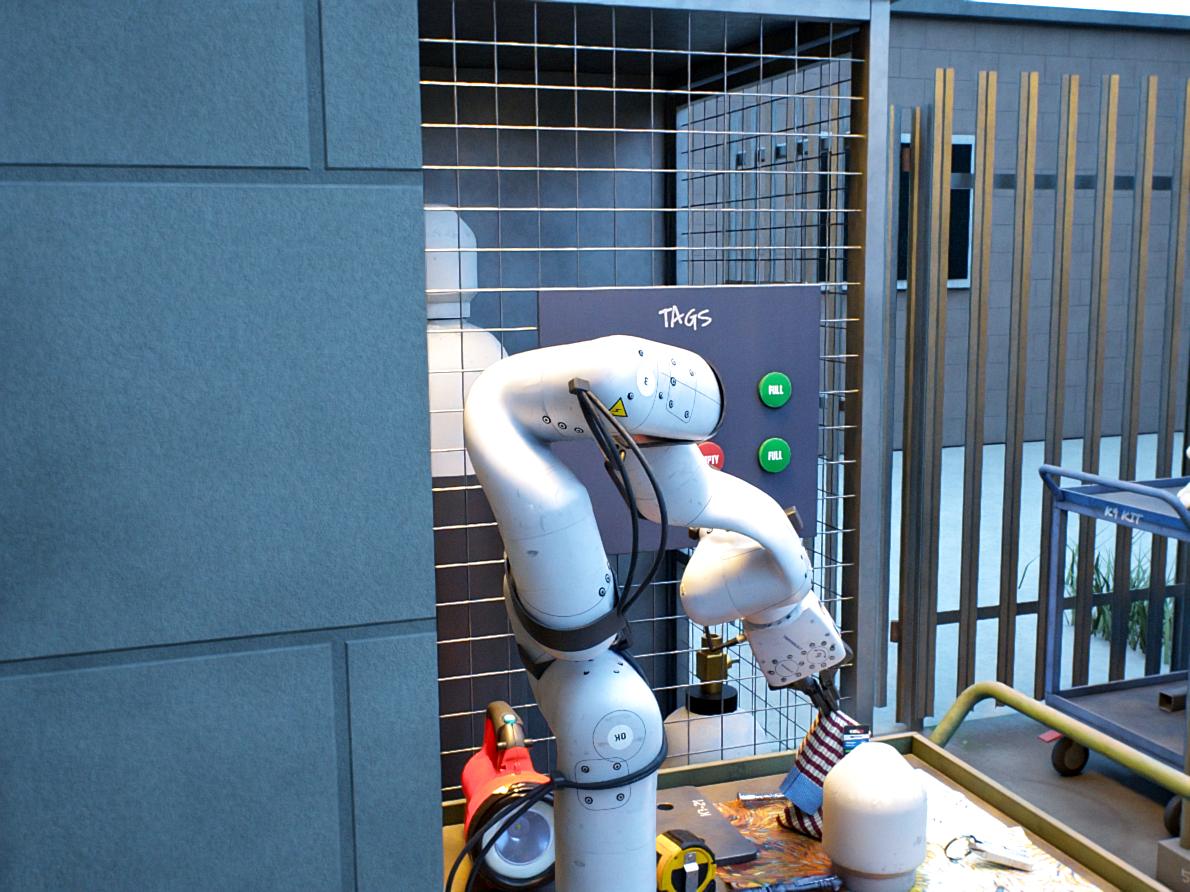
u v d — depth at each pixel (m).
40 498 0.572
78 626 0.585
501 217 2.293
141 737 0.601
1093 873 1.418
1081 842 1.436
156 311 0.577
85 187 0.560
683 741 1.908
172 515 0.591
